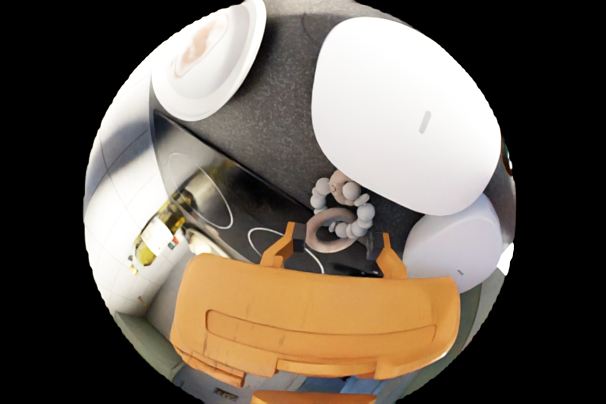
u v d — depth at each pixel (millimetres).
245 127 178
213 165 240
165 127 233
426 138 73
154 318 612
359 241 220
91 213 156
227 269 113
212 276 108
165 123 225
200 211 387
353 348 80
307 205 219
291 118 150
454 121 57
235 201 277
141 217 405
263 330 89
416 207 108
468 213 89
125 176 272
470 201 80
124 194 292
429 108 61
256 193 237
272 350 80
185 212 482
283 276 111
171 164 308
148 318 588
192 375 496
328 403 51
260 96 145
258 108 155
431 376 518
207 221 406
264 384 631
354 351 79
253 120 167
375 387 1913
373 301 99
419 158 83
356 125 91
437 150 74
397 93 66
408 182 98
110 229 263
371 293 102
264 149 188
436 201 95
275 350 80
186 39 92
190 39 94
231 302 97
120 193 274
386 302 97
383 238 143
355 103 82
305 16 70
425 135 73
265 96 143
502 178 68
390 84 65
